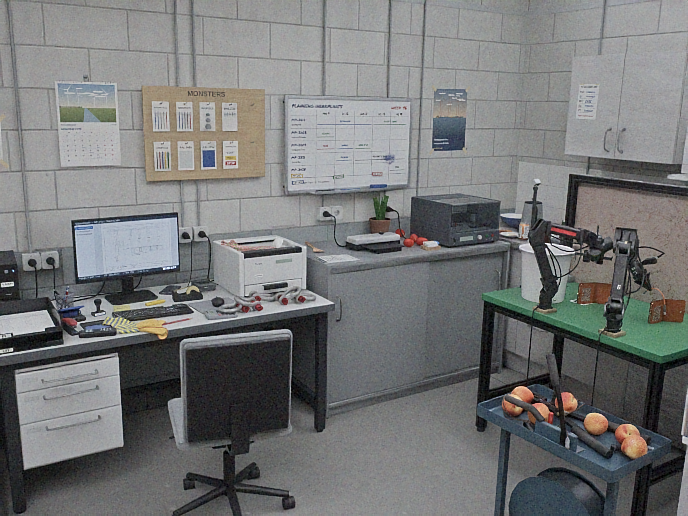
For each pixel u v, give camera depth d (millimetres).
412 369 4115
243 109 3798
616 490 1926
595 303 3424
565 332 3139
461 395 4173
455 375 4306
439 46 4470
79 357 2906
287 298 3443
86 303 3412
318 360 3565
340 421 3799
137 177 3598
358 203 4380
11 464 2835
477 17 4589
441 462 3385
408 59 4360
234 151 3809
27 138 3281
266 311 3341
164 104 3552
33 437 2856
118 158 3514
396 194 4528
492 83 4778
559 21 4596
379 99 4259
